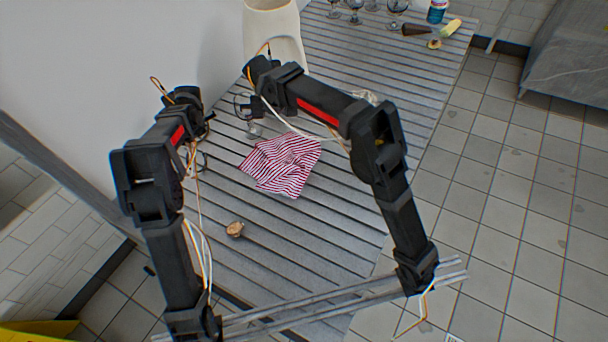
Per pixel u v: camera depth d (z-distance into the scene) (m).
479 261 1.580
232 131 1.081
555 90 1.936
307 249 0.836
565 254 1.573
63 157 0.747
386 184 0.531
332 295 0.747
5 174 1.066
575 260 1.554
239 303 1.329
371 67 1.218
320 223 0.873
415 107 1.089
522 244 1.613
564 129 1.996
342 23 1.392
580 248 1.584
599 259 1.550
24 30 0.596
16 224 1.157
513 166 1.871
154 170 0.510
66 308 1.493
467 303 1.478
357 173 0.553
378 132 0.528
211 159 1.020
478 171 1.867
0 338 1.034
